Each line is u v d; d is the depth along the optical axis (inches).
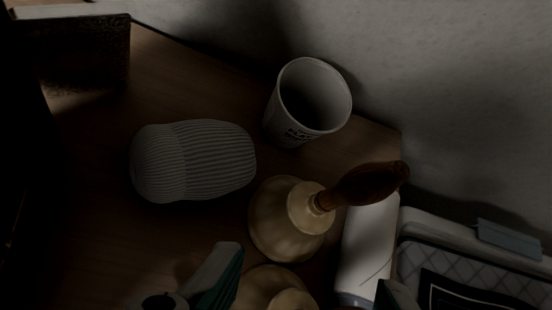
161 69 13.87
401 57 13.60
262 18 13.20
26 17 8.80
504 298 18.92
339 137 15.79
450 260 18.65
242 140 11.92
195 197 11.50
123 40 10.70
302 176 14.50
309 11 12.50
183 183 11.03
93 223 11.41
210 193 11.53
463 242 19.86
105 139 12.33
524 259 20.63
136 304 4.07
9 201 7.49
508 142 17.24
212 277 4.99
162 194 10.84
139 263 11.48
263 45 14.44
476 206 24.48
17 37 6.51
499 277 19.34
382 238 12.78
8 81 6.39
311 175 14.67
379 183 8.46
